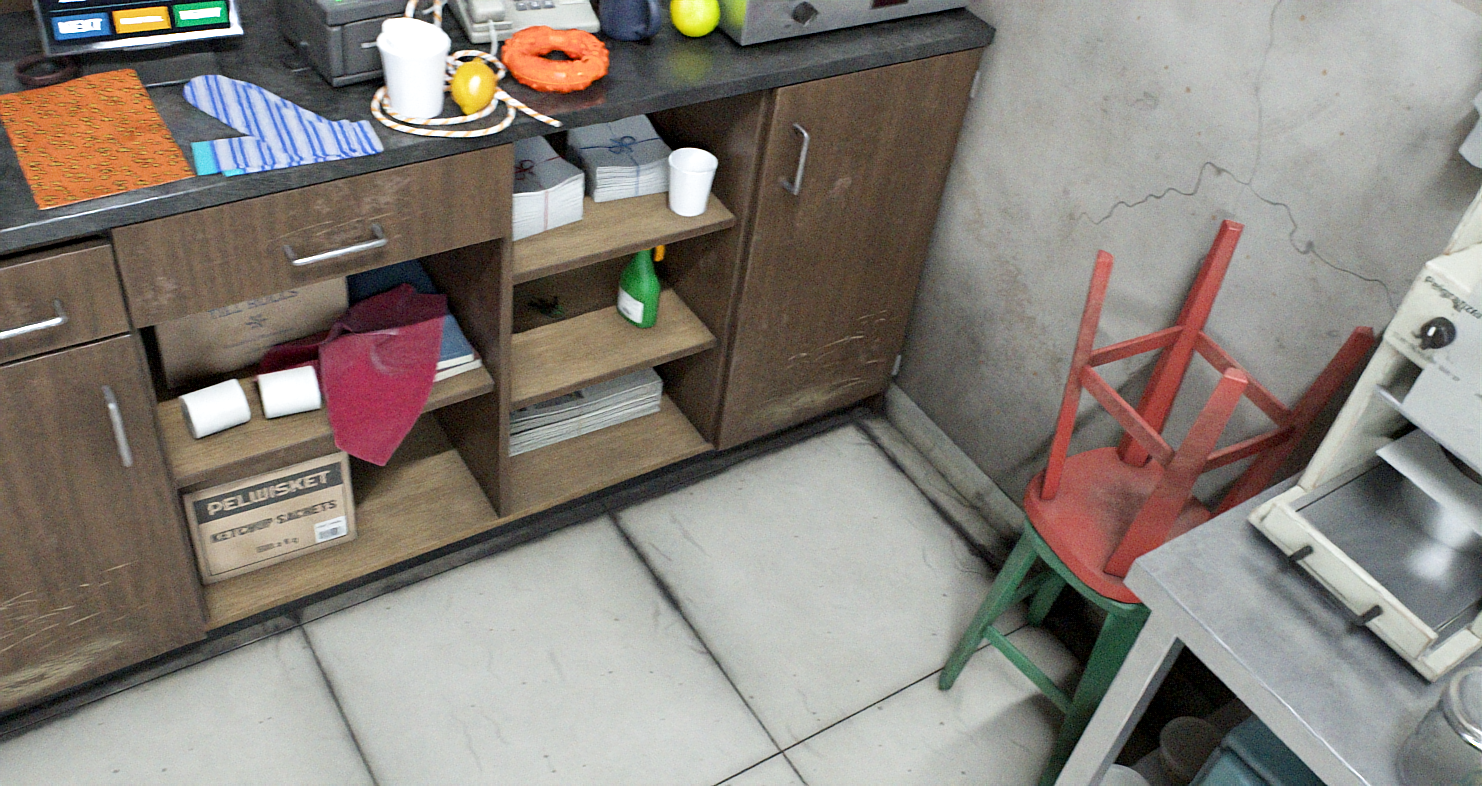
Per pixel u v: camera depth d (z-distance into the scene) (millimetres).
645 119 2205
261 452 1879
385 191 1660
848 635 2290
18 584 1717
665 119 2245
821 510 2513
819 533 2467
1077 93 2032
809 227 2197
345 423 1935
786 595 2340
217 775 1916
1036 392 2319
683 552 2384
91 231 1455
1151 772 1800
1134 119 1950
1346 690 1240
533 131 1729
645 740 2071
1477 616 1269
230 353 1973
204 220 1536
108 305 1533
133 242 1499
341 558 2139
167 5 1648
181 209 1503
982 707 2210
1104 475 1976
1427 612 1274
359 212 1657
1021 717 2205
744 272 2190
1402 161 1602
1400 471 1297
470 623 2196
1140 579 1339
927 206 2350
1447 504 1267
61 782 1870
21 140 1521
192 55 1714
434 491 2281
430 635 2165
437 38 1634
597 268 2424
